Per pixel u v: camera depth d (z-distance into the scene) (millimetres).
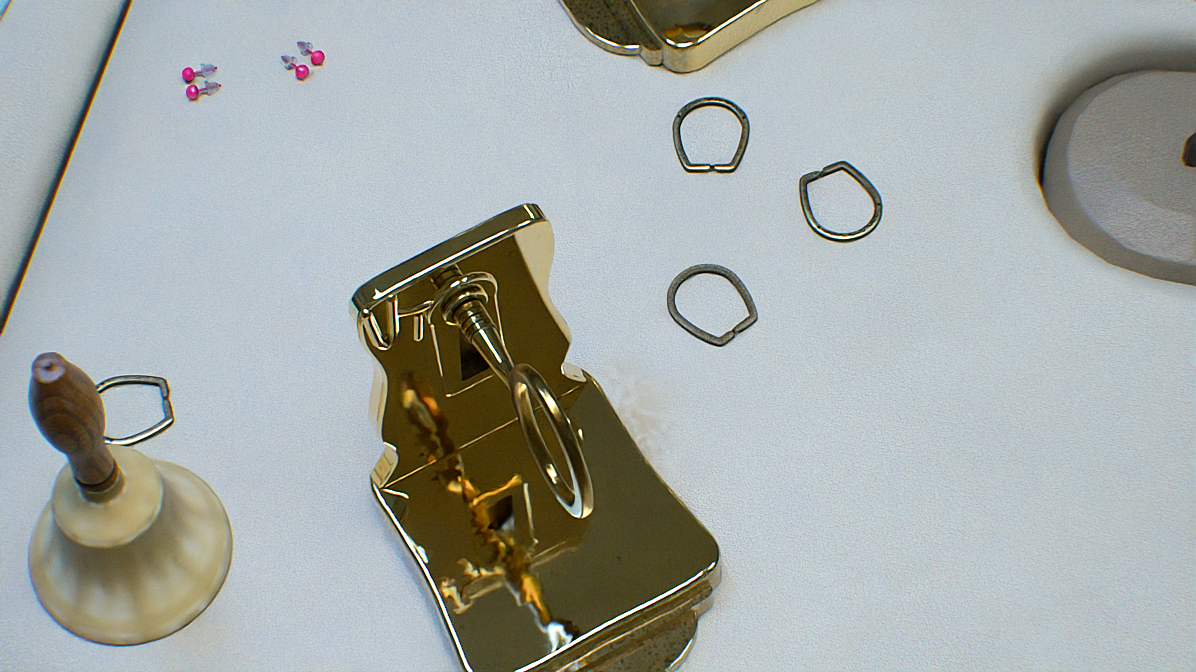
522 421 1134
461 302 1136
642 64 1345
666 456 1253
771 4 1338
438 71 1349
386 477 1225
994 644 1206
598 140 1328
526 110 1337
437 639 1220
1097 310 1275
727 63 1343
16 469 1266
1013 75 1333
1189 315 1271
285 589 1234
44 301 1307
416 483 1231
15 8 1379
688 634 1208
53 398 1110
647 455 1254
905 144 1319
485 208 1314
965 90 1330
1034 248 1291
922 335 1274
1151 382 1257
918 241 1295
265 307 1297
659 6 1335
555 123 1333
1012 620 1210
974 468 1243
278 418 1271
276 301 1298
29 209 1350
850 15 1352
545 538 1216
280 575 1237
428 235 1309
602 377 1272
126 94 1356
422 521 1223
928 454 1247
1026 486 1238
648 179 1317
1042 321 1274
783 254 1296
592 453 1233
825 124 1326
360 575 1235
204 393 1279
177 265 1309
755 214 1306
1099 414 1252
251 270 1306
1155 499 1232
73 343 1293
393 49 1356
